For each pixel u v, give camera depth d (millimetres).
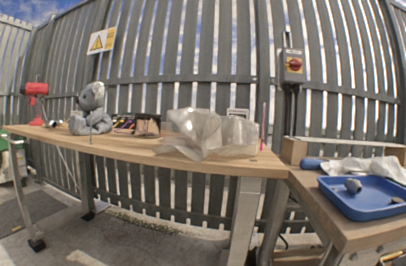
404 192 152
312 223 251
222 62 1061
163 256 917
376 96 805
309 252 539
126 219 1286
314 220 247
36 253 576
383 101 801
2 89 1258
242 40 1024
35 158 1473
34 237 619
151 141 509
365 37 807
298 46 947
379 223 125
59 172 1427
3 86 1266
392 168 244
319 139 502
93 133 536
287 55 634
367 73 835
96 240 930
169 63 1135
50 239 760
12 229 630
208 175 2265
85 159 1246
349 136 903
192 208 1158
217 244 1082
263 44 914
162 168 1186
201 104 1104
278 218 556
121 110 1234
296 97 681
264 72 925
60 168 1429
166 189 1190
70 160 1364
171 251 976
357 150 890
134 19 1180
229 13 1027
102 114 577
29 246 596
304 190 286
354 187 213
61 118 1367
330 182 275
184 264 862
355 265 127
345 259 132
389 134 809
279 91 998
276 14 959
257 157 365
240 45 1029
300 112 976
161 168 1188
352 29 830
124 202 1248
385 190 204
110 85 1248
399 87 755
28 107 1624
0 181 999
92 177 1348
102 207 1370
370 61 818
